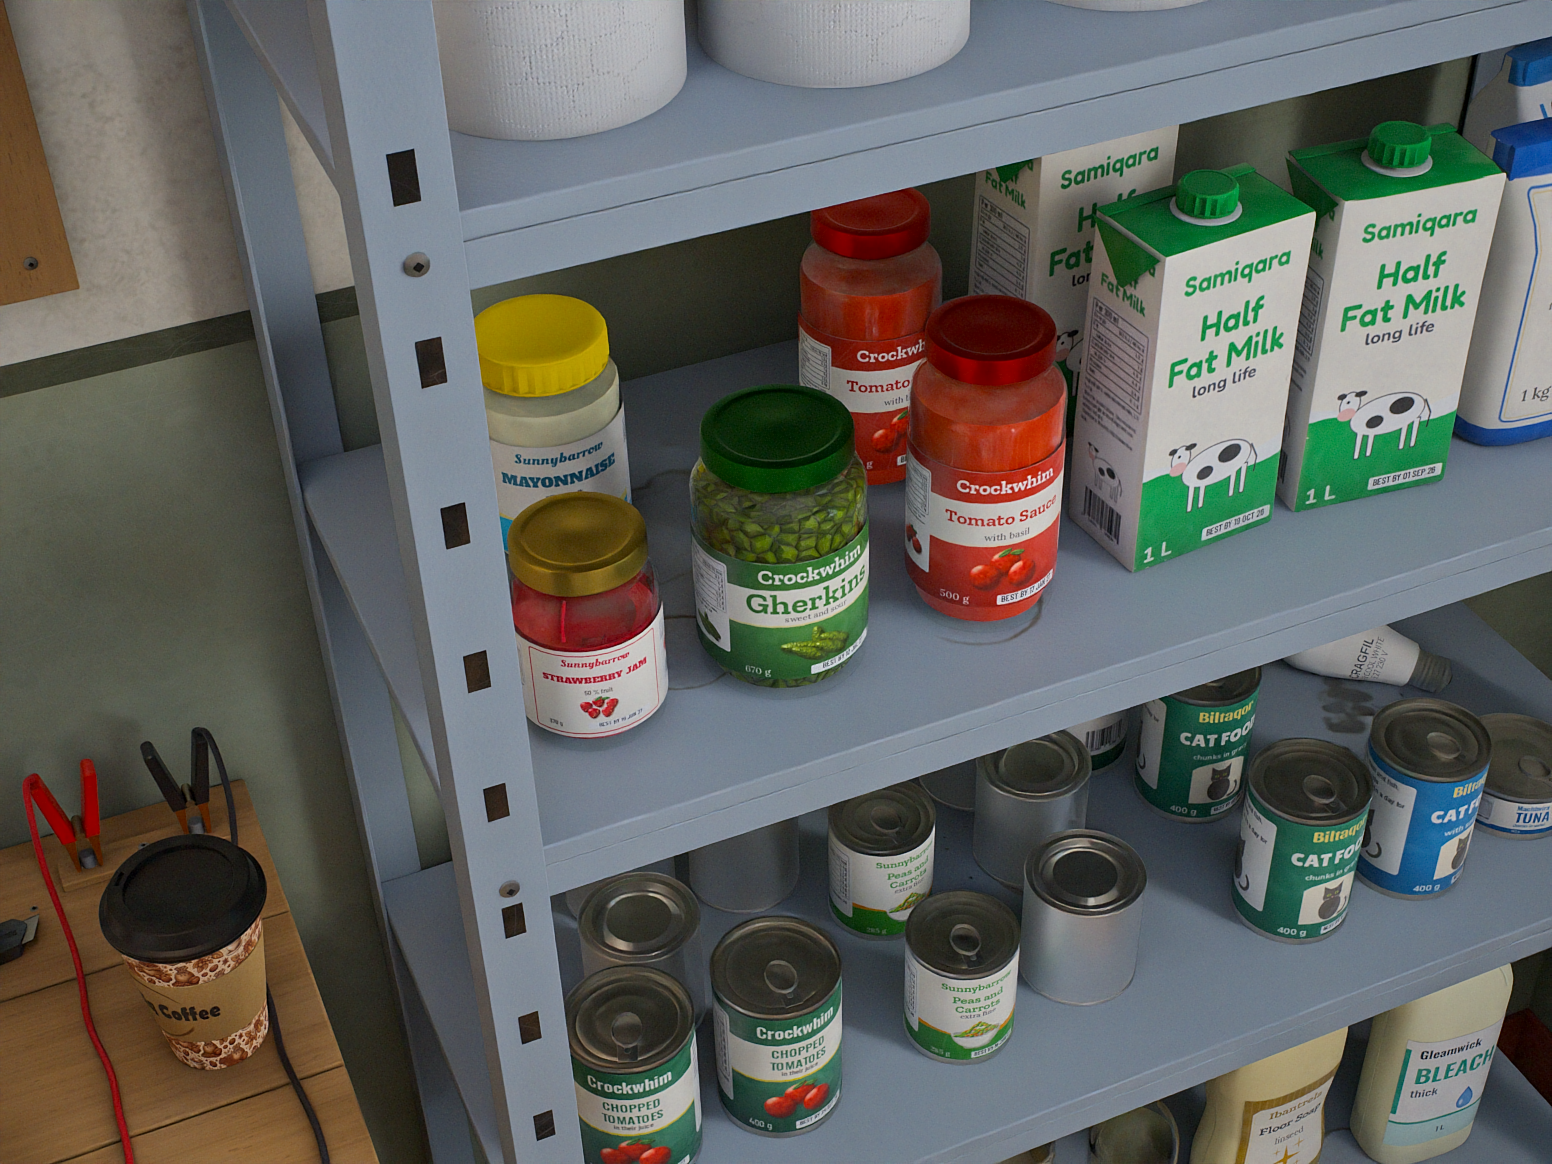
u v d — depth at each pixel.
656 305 1.242
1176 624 1.065
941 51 0.833
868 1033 1.300
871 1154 1.231
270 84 1.064
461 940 1.368
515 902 0.962
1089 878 1.287
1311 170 1.044
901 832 1.323
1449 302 1.077
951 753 1.030
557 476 1.067
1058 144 0.842
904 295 1.080
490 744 0.900
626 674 0.977
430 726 0.925
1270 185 1.032
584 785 0.986
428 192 0.739
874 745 1.004
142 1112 1.119
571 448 1.060
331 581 1.254
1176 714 1.380
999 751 1.382
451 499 0.819
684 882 1.403
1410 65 0.893
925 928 1.261
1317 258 1.053
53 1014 1.173
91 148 1.053
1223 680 1.381
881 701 1.026
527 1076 1.036
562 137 0.795
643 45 0.791
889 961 1.345
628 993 1.192
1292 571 1.096
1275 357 1.057
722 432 0.971
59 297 1.091
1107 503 1.095
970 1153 1.244
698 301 1.252
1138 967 1.335
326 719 1.321
